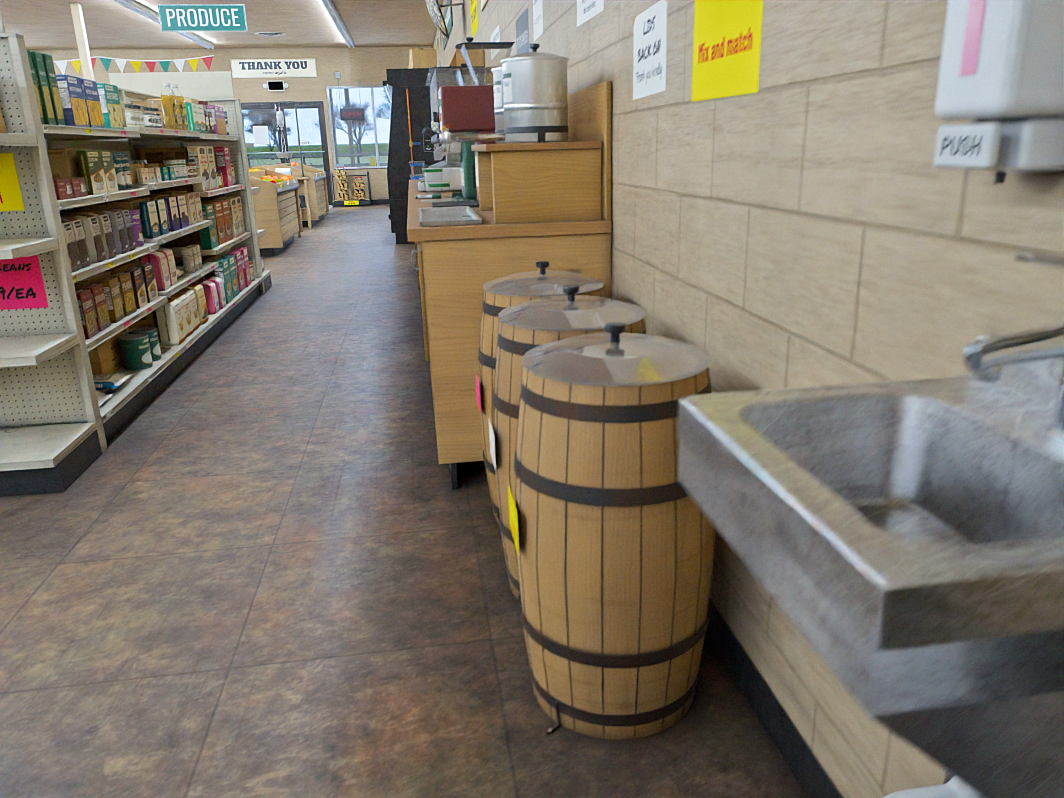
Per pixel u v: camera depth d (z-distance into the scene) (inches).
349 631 77.63
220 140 241.84
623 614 57.98
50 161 133.60
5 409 122.07
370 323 215.42
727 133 62.78
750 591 64.63
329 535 97.14
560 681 62.30
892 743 45.36
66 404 123.19
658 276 83.52
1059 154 29.78
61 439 116.47
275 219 354.00
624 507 55.53
